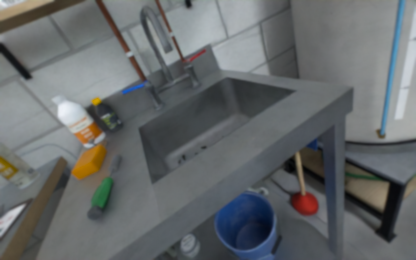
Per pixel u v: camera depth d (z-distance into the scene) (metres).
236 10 0.819
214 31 0.809
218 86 0.721
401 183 0.625
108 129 0.751
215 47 0.837
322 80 0.728
